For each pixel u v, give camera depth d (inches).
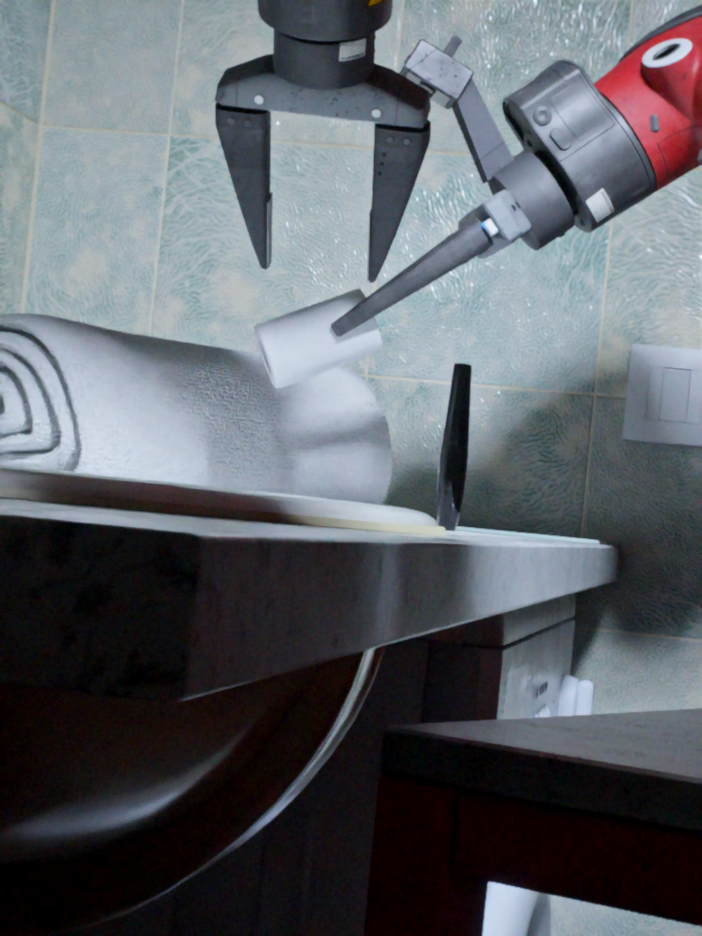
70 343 55.66
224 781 35.28
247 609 16.99
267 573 17.60
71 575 15.38
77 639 15.36
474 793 26.80
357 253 73.84
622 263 72.14
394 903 27.17
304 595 19.21
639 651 71.56
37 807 31.33
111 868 36.09
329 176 74.12
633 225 72.12
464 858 26.70
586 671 71.86
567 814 25.95
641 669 71.53
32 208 76.01
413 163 50.05
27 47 74.12
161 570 15.26
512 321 72.75
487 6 73.31
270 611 17.85
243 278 74.56
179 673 15.25
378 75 49.21
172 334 74.96
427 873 26.92
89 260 75.62
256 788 35.74
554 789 25.98
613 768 25.55
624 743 28.23
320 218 74.13
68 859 34.72
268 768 35.72
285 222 74.35
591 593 71.92
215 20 75.08
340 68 48.19
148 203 75.30
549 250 72.61
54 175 75.98
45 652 15.40
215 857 36.02
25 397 55.97
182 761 32.95
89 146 75.78
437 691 49.14
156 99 75.38
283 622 18.42
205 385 58.36
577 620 71.98
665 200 71.95
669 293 71.81
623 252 72.15
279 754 35.70
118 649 15.30
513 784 26.31
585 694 67.61
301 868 48.97
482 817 26.60
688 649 71.26
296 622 18.97
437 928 26.80
